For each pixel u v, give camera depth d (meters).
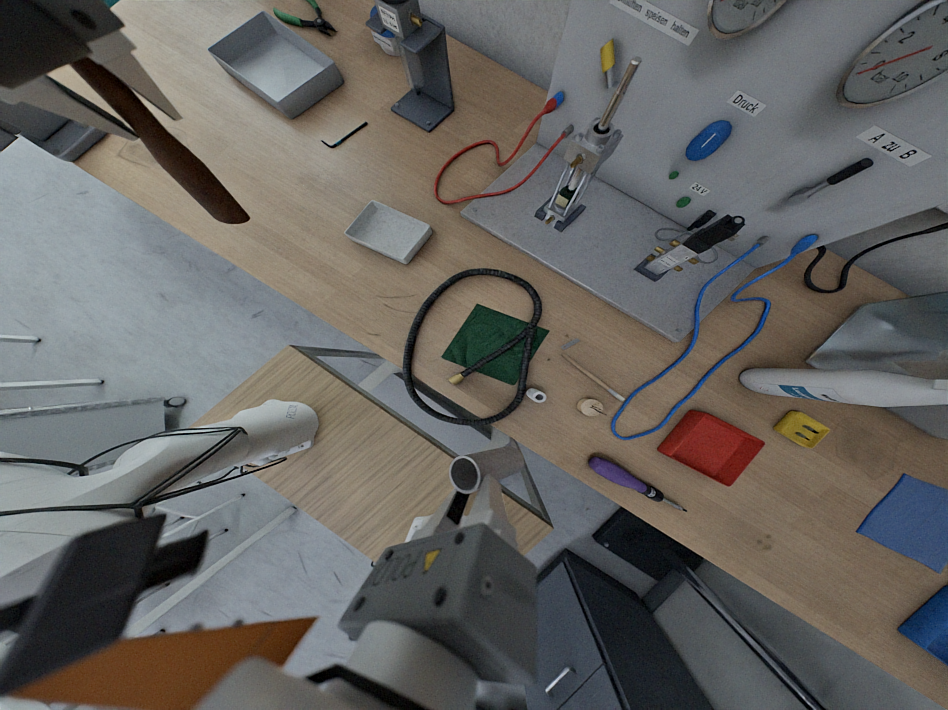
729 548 0.373
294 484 0.519
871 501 0.375
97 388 1.298
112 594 0.056
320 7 0.426
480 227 0.402
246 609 1.233
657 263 0.355
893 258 0.380
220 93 0.419
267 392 0.530
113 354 1.307
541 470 1.259
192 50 0.424
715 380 0.387
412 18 0.294
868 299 0.392
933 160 0.209
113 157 0.414
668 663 0.889
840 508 0.375
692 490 0.378
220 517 1.258
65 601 0.053
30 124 0.381
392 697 0.069
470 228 0.403
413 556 0.123
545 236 0.389
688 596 1.107
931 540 0.371
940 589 0.368
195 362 1.302
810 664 0.775
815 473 0.378
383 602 0.105
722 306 0.393
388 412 0.533
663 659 0.893
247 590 1.238
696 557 1.188
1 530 0.175
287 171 0.411
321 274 0.401
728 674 0.871
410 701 0.068
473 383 0.390
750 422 0.383
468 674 0.083
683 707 0.749
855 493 0.376
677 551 1.185
